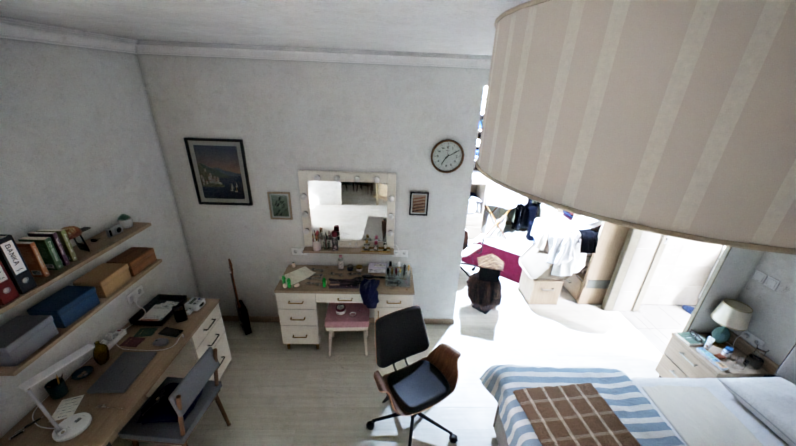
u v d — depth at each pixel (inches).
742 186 8.39
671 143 8.79
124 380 78.63
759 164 8.12
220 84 103.18
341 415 103.62
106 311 90.74
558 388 84.12
